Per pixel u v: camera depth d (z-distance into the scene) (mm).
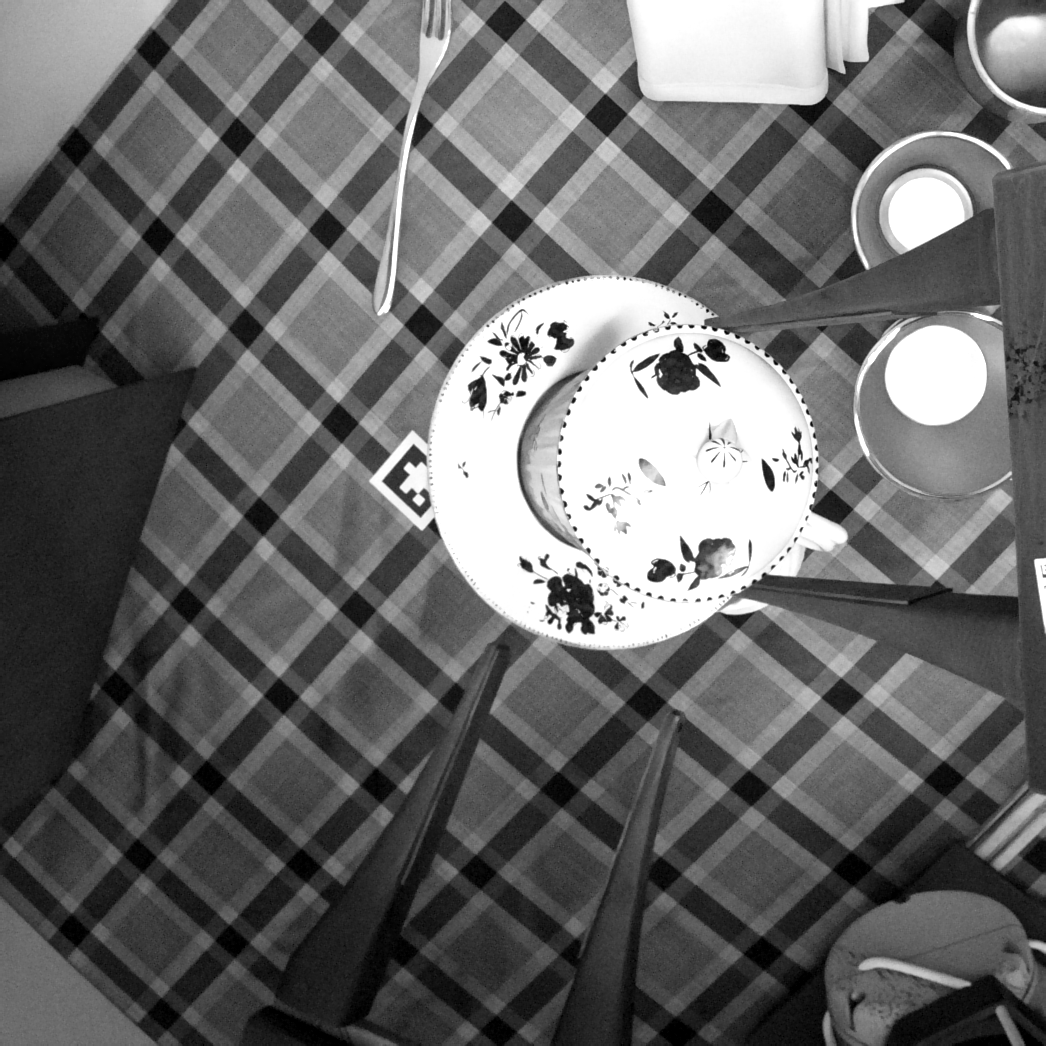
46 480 509
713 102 635
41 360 585
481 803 621
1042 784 206
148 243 633
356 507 627
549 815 620
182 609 625
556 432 349
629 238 632
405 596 625
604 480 330
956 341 613
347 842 620
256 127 635
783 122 634
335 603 625
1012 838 602
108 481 569
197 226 633
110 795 620
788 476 355
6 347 550
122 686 623
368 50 636
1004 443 548
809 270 631
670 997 616
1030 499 216
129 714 622
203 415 629
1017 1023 403
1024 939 438
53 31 561
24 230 633
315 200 633
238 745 622
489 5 637
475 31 636
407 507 627
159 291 632
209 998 616
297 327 631
